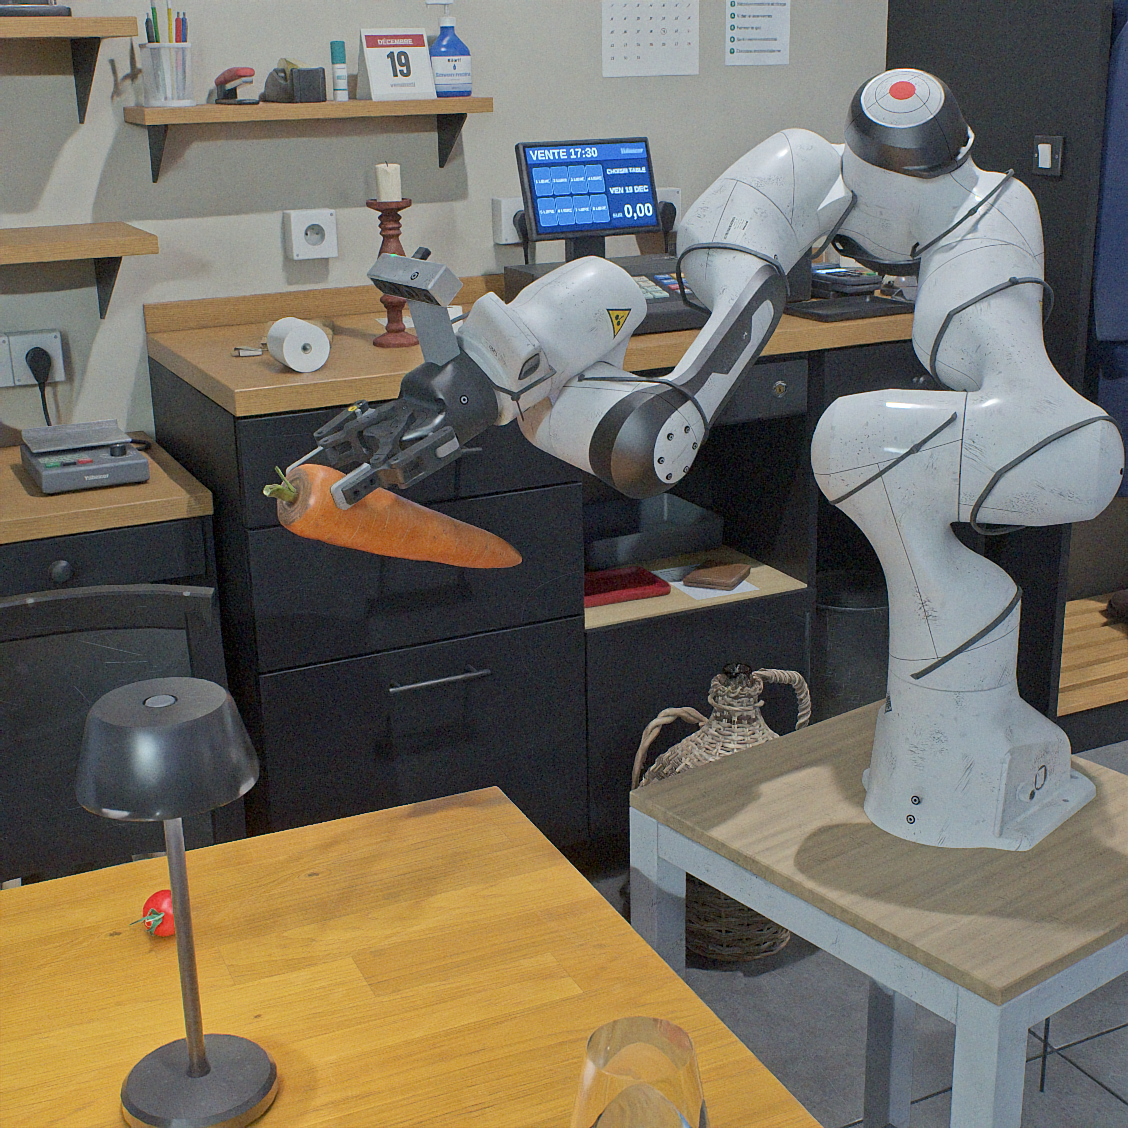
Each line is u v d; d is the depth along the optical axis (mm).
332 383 2325
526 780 2656
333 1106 1034
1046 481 1293
